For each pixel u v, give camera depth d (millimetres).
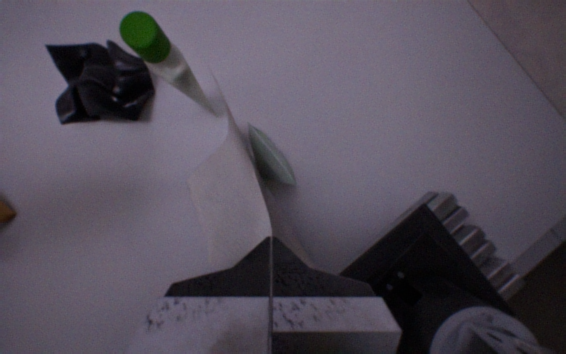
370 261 250
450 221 259
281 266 88
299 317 60
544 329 623
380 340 57
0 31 291
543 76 297
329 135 299
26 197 287
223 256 277
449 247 252
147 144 292
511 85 308
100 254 287
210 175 285
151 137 293
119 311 286
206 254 291
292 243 211
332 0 304
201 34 298
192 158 293
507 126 306
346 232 296
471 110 305
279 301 65
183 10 298
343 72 302
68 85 287
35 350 282
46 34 293
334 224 296
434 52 306
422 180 301
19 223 285
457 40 307
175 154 293
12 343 281
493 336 147
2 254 284
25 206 286
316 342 57
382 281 234
